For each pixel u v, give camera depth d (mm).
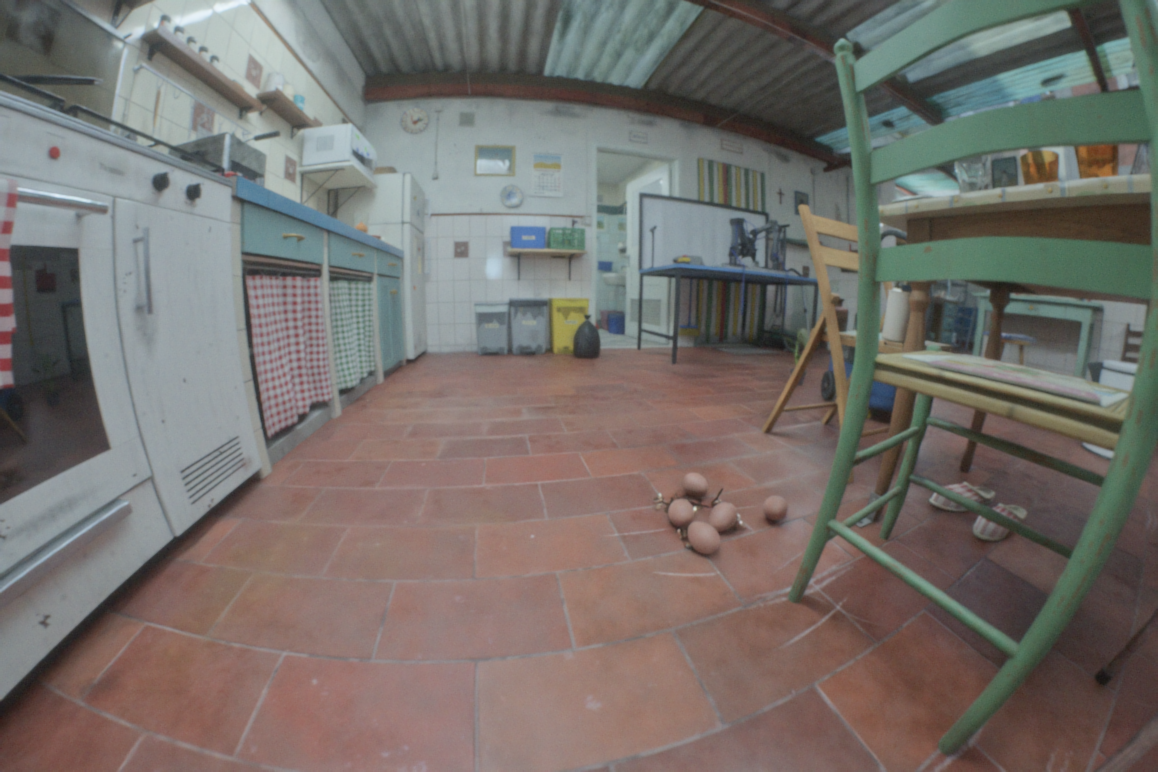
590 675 392
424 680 367
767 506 710
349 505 770
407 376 2193
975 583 382
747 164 3361
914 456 533
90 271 301
